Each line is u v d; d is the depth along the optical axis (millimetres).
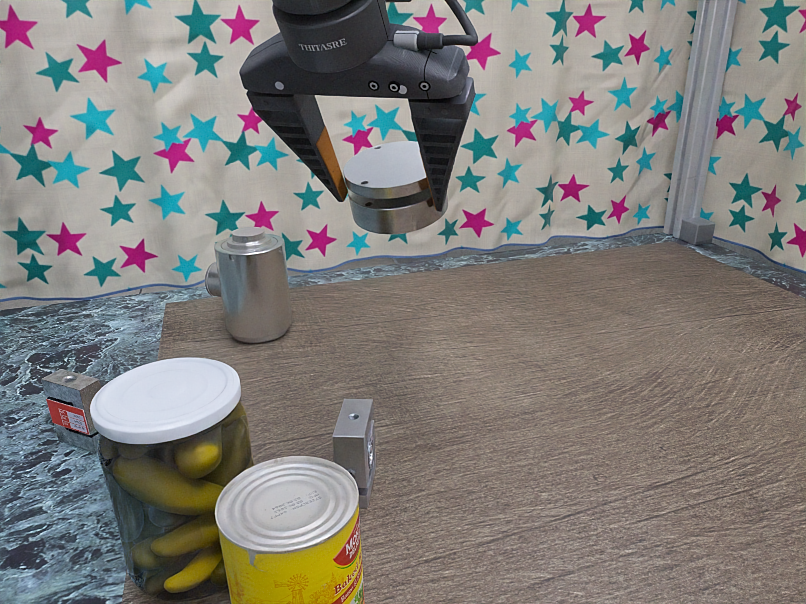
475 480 499
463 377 649
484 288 876
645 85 1004
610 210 1062
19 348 730
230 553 313
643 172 1081
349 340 733
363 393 624
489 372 658
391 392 624
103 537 450
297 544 306
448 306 820
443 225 998
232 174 873
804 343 707
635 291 857
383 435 557
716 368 658
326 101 871
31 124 772
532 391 622
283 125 437
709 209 1066
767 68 929
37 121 771
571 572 413
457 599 395
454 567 418
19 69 747
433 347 713
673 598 393
